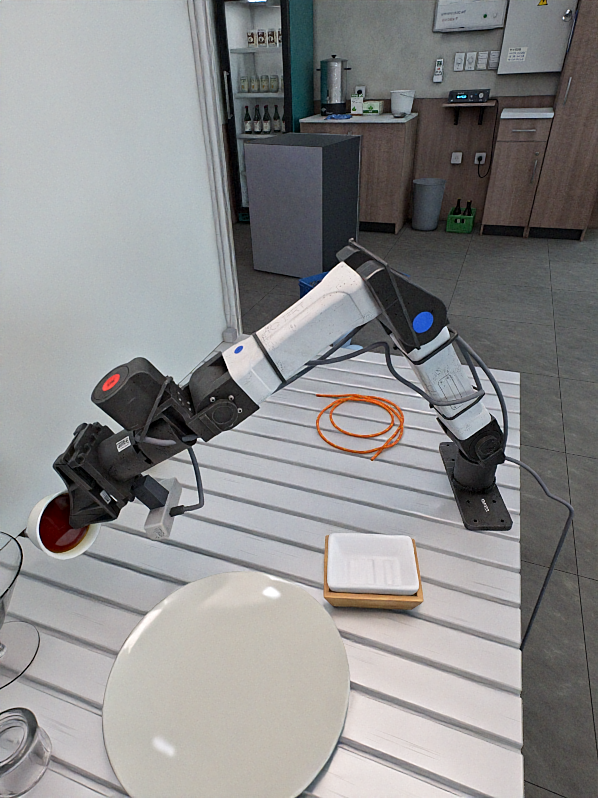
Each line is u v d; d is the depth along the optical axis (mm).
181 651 605
